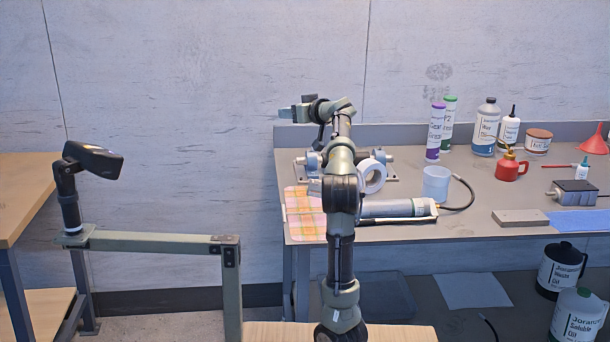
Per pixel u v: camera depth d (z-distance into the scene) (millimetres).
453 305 2302
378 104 2186
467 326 2190
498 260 2609
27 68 1961
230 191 2274
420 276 2498
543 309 2305
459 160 2101
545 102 2274
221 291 2489
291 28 2013
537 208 1746
